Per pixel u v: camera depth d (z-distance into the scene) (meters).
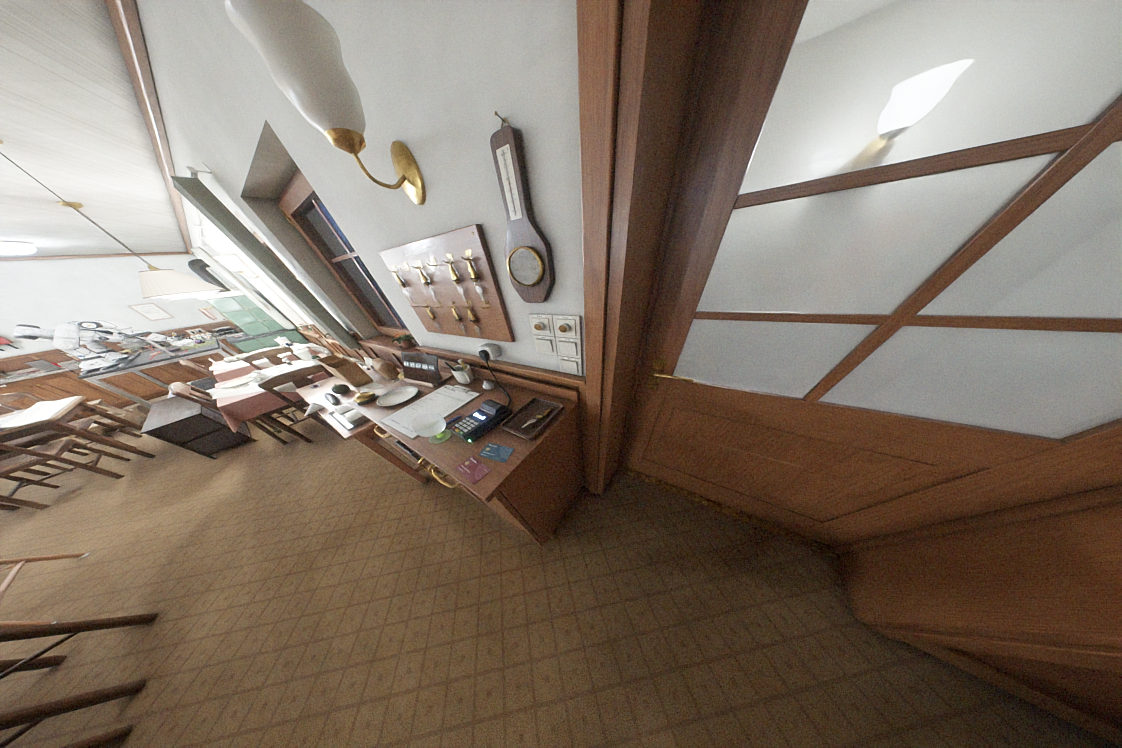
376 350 1.762
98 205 1.757
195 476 1.816
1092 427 0.416
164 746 0.714
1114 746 0.558
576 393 0.710
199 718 0.754
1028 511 0.520
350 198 0.691
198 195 1.079
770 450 0.794
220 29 0.522
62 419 1.806
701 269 0.546
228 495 1.600
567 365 0.675
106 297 3.272
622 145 0.298
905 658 0.702
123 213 1.954
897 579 0.712
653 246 0.498
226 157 0.921
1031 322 0.371
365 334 1.728
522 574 1.002
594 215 0.359
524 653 0.799
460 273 0.639
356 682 0.784
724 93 0.371
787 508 0.949
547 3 0.265
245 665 0.851
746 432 0.795
